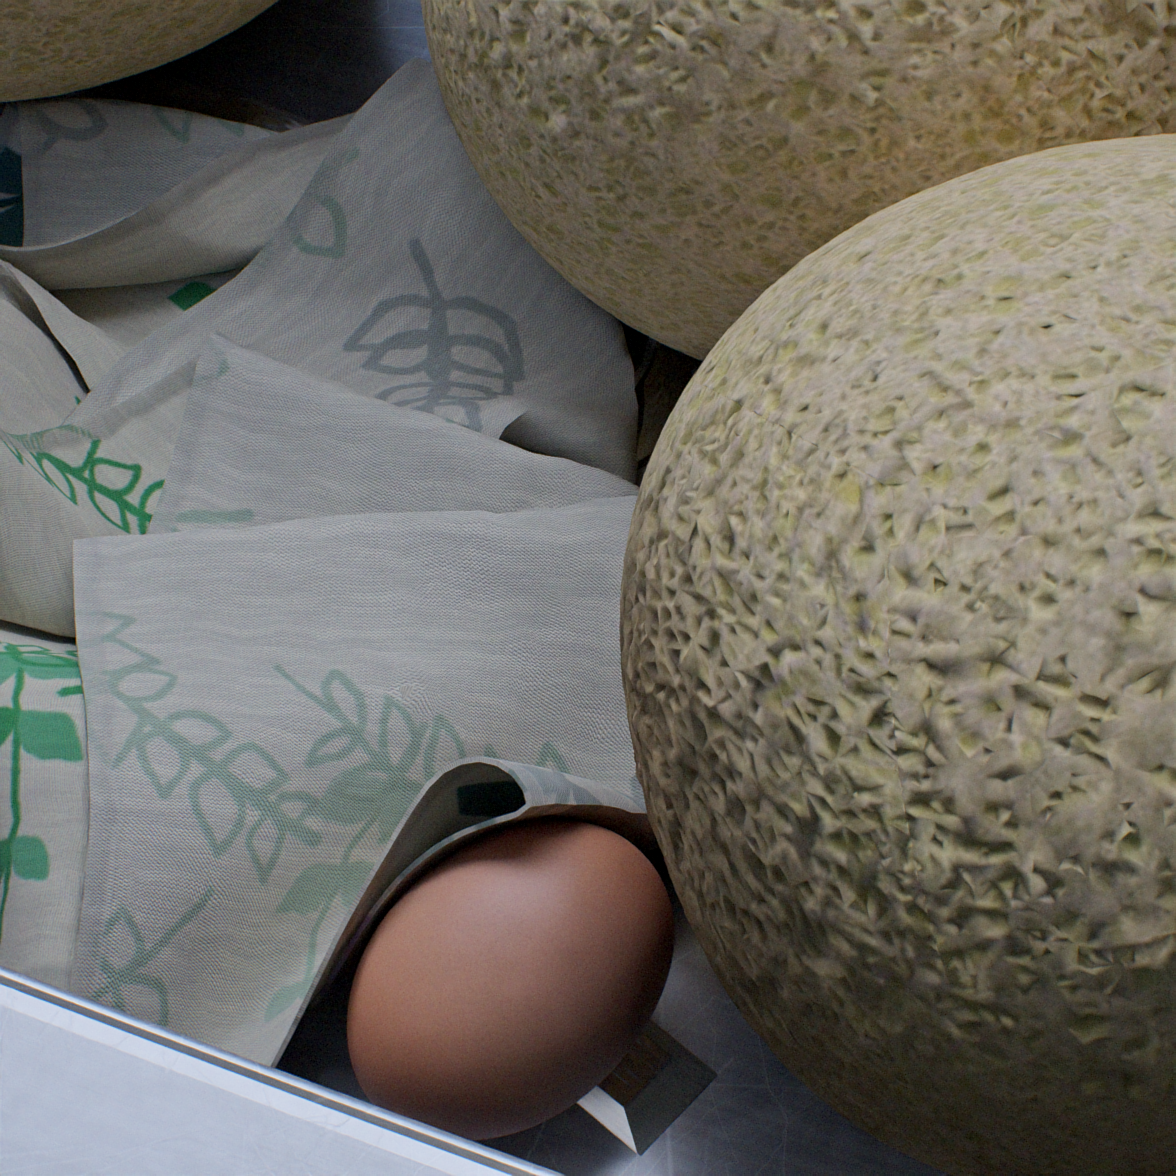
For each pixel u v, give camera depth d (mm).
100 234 525
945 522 343
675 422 396
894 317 363
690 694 371
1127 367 344
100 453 506
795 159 432
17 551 472
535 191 469
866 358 360
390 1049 424
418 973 423
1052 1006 345
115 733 441
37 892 432
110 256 529
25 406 497
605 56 439
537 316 528
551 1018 420
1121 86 425
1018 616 336
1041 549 337
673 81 433
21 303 524
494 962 420
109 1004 429
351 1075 457
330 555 476
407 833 433
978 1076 357
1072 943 340
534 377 524
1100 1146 362
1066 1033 347
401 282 536
